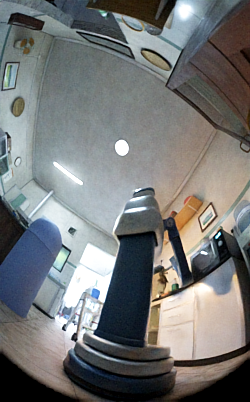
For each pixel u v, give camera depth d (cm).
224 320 34.4
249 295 35.7
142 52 142.0
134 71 226.5
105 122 280.8
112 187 344.5
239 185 126.4
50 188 410.1
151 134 270.4
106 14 52.1
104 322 39.1
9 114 201.0
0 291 34.1
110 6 39.7
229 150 170.5
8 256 64.2
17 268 60.9
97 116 278.9
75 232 365.8
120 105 259.9
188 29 49.8
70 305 375.4
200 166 252.5
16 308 37.1
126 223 89.9
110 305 47.3
